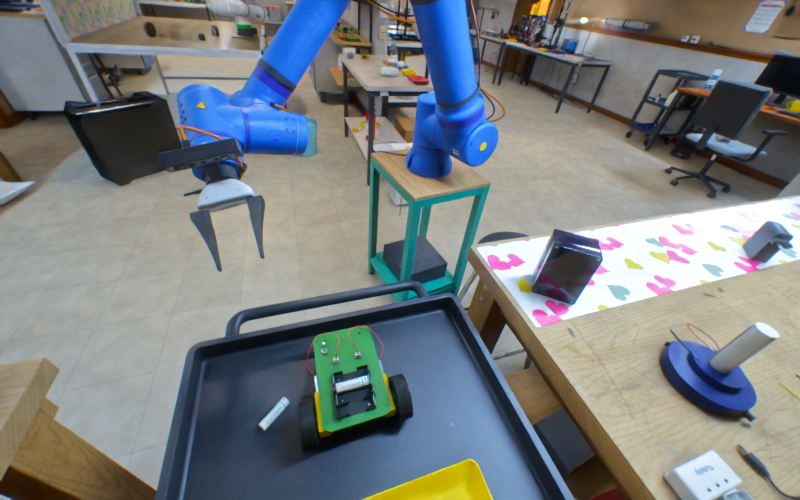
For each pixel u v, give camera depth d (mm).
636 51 4595
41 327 1416
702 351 484
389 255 1656
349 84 3477
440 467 454
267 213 2240
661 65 4315
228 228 2072
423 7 751
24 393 396
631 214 2681
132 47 2341
